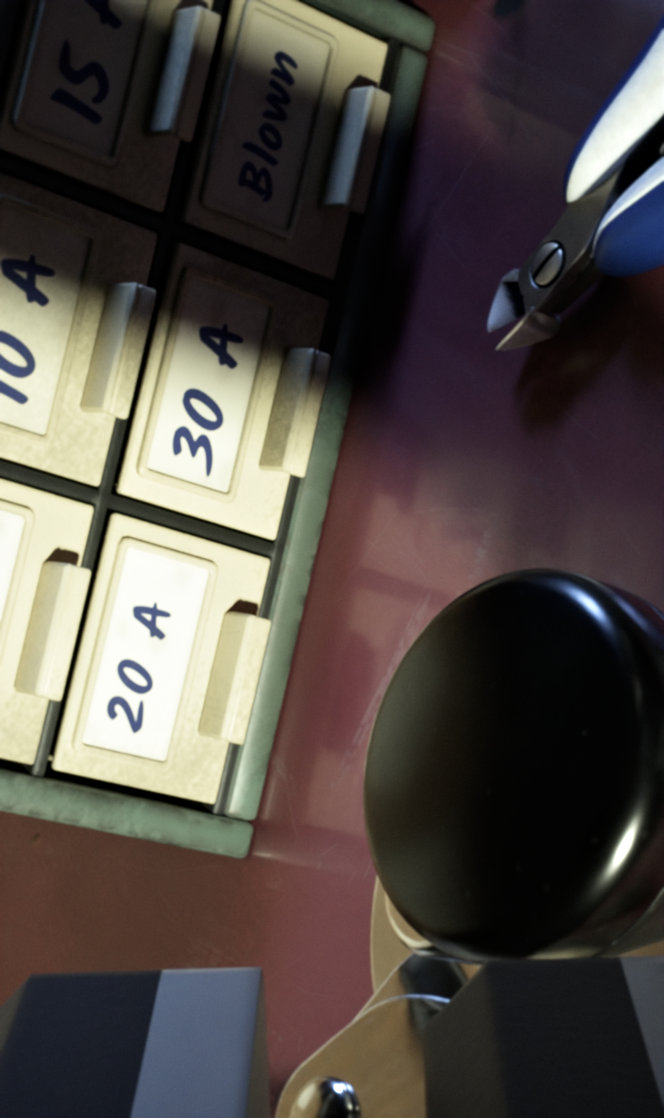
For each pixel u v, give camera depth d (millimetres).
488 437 491
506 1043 69
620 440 462
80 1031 71
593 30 496
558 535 469
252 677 504
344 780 500
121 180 488
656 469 453
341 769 502
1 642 476
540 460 478
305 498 521
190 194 498
